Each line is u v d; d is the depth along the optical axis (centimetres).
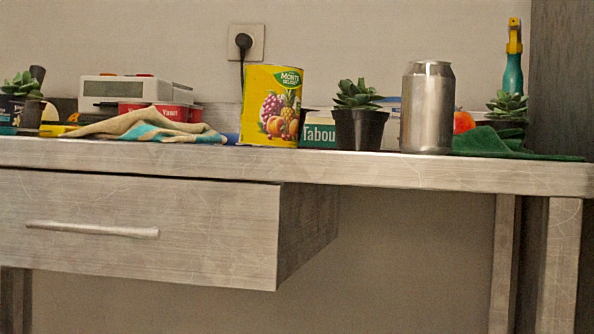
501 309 139.3
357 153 80.0
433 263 149.5
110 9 162.1
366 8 151.3
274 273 83.1
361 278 152.4
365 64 151.6
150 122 91.1
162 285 160.6
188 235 85.0
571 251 77.7
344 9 152.2
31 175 88.7
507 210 138.9
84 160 86.0
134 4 161.0
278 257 83.5
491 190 77.3
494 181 77.2
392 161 79.2
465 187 77.8
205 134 96.2
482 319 147.8
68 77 164.2
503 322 139.3
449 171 78.1
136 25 160.9
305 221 100.7
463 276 148.4
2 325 159.6
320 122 117.3
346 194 152.7
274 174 81.7
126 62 161.5
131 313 162.2
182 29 158.9
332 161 80.5
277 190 82.9
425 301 149.9
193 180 84.8
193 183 84.8
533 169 76.5
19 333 161.5
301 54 154.0
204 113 154.3
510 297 146.7
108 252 86.9
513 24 125.7
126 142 85.1
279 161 81.6
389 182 79.3
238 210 83.8
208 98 158.0
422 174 78.7
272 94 84.0
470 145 93.8
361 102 99.3
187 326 159.7
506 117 105.9
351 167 80.1
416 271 150.2
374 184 79.7
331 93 153.0
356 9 151.7
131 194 86.2
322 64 153.2
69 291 165.0
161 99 132.9
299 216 95.8
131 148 84.9
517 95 106.4
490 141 93.9
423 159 78.6
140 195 86.0
